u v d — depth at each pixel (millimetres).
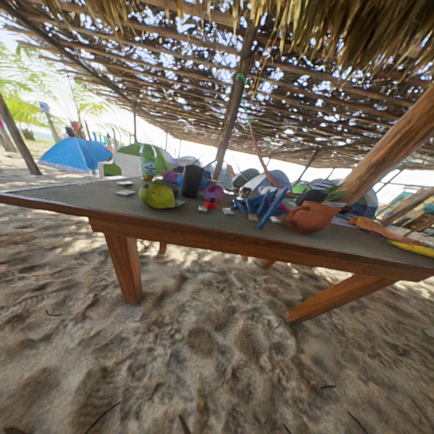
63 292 737
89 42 2199
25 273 792
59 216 1417
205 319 748
